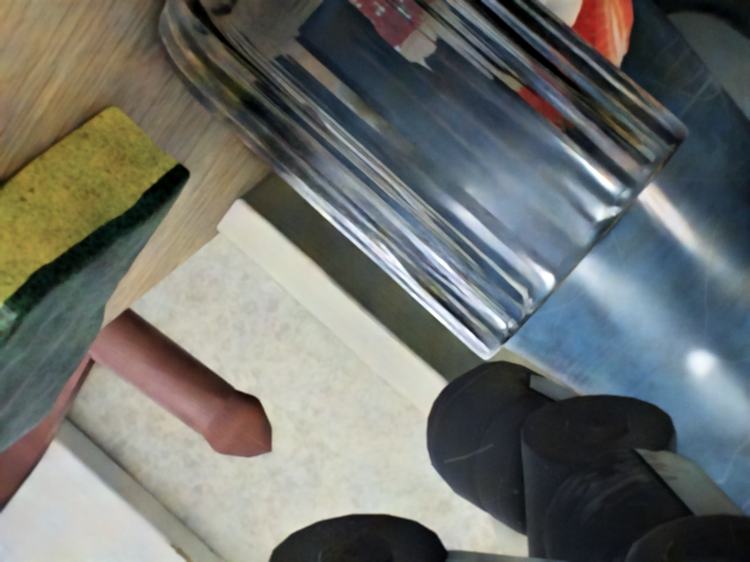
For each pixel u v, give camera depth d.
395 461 0.894
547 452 0.222
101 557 0.976
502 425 0.233
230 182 0.661
